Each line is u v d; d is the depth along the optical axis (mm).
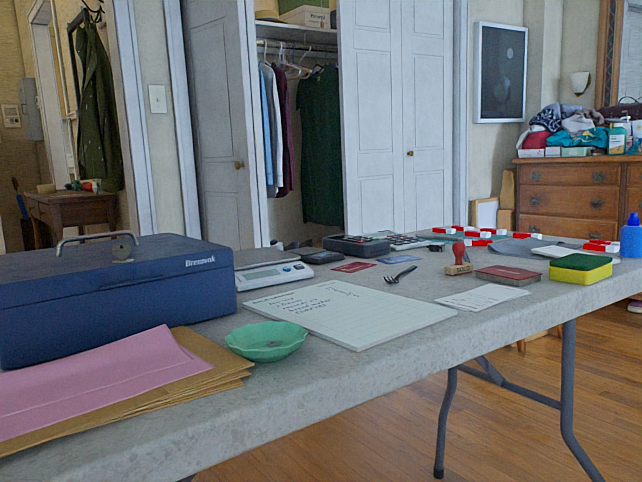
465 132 3357
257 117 2108
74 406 486
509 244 1150
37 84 4191
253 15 2046
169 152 2272
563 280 854
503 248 1113
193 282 716
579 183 3075
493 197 3544
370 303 763
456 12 3231
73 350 631
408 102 3114
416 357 608
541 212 3295
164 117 2242
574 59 3536
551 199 3226
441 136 3318
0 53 4629
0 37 4617
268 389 518
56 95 4224
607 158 2906
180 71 2247
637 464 1574
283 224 3520
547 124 3275
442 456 1522
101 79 2435
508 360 2340
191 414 476
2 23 4615
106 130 2465
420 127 3197
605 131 3006
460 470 1573
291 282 937
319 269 1029
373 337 626
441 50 3223
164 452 439
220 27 2099
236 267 924
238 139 2129
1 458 424
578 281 835
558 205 3194
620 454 1625
